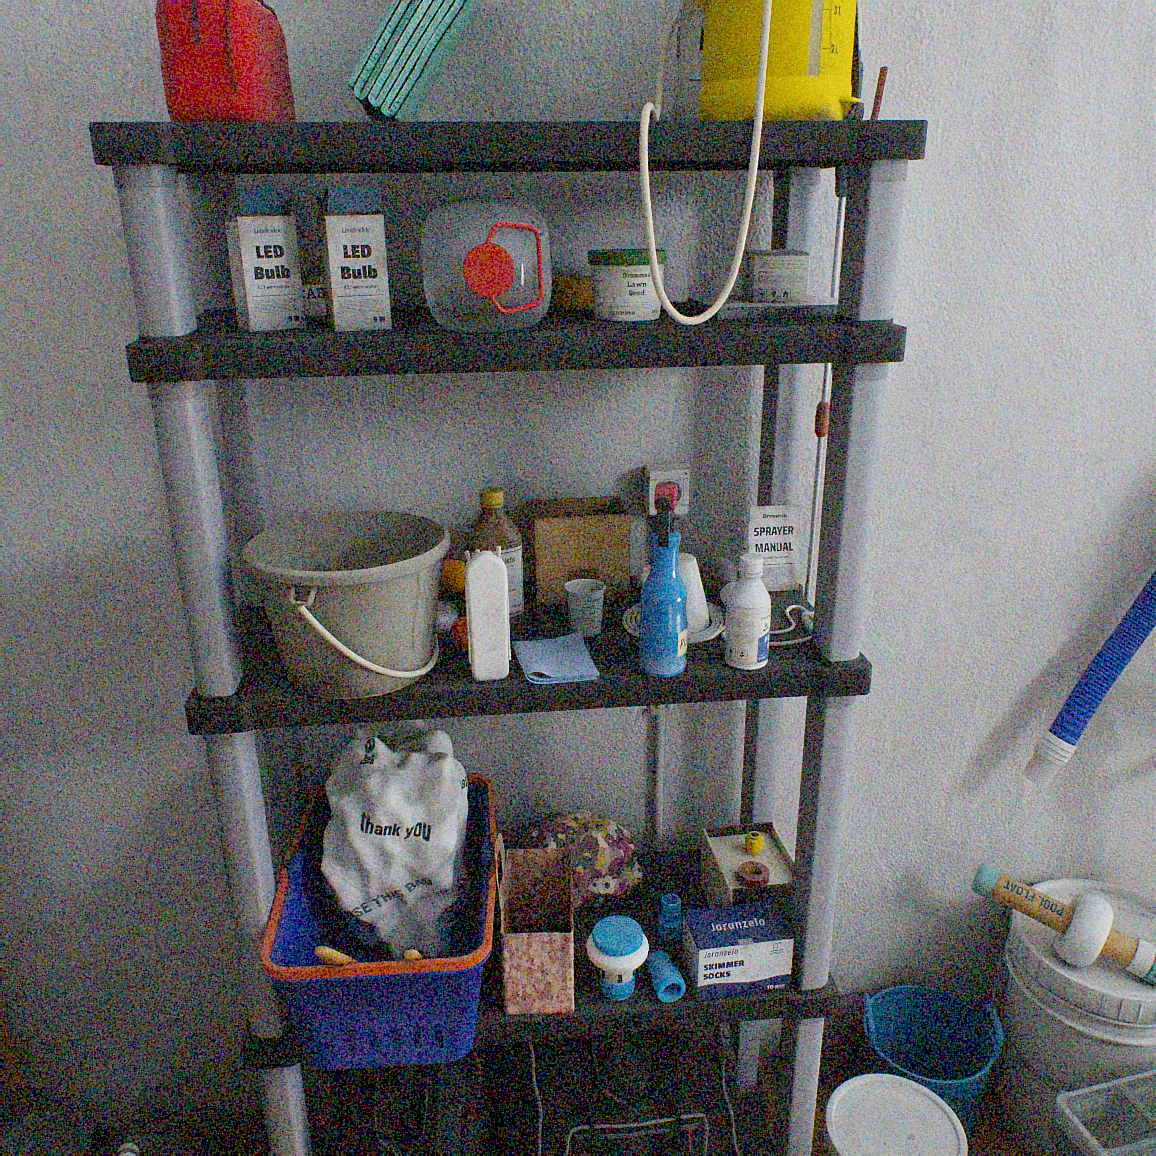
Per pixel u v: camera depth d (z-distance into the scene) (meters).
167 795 1.774
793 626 1.454
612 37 1.430
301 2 1.375
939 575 1.782
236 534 1.514
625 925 1.521
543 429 1.616
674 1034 1.644
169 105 1.067
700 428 1.644
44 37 1.356
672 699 1.330
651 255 1.095
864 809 1.945
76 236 1.444
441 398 1.579
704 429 1.645
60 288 1.467
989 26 1.478
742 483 1.681
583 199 1.504
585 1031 1.510
